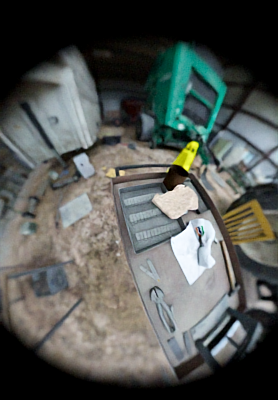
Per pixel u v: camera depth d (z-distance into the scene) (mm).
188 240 245
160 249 242
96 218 1035
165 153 2317
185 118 1227
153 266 214
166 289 180
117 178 309
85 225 962
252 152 1588
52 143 823
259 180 1683
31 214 704
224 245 248
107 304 549
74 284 580
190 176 435
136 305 591
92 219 1018
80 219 985
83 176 1365
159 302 147
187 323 110
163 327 107
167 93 787
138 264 212
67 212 985
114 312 507
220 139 2587
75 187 1218
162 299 153
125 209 285
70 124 734
